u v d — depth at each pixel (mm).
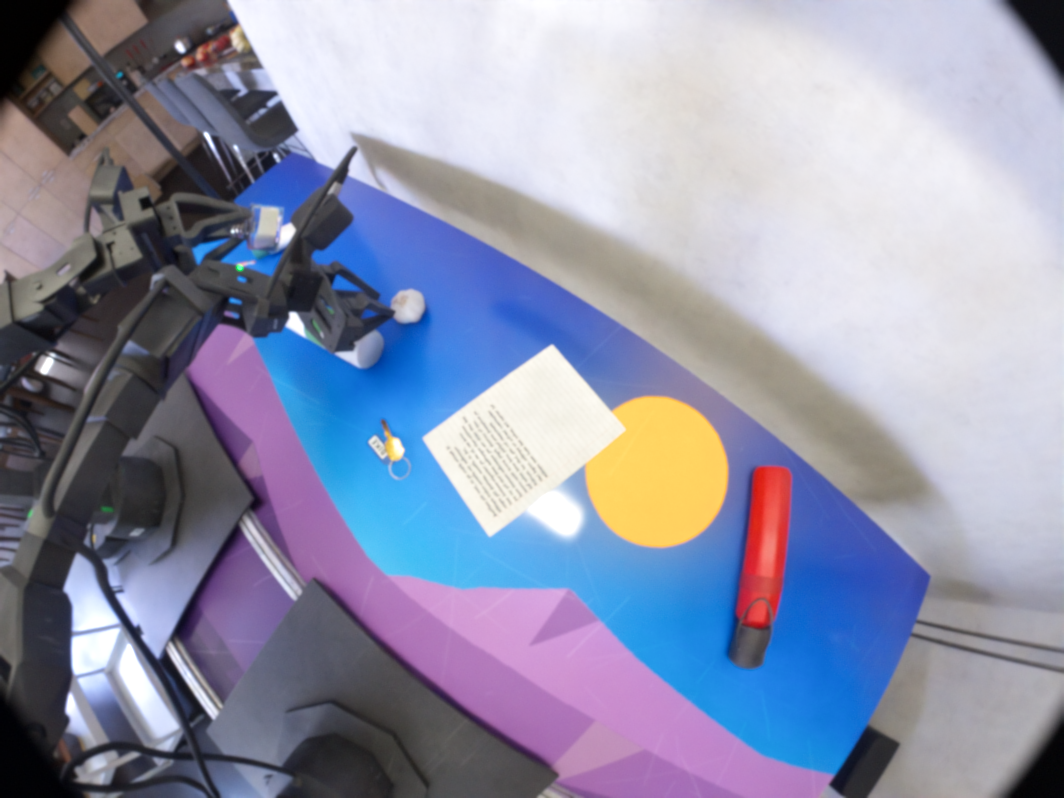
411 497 369
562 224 582
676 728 277
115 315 1387
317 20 362
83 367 1258
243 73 1136
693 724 277
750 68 201
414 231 499
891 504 516
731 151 289
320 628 293
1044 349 138
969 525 356
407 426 396
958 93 91
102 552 261
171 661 771
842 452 537
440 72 398
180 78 459
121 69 976
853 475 557
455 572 343
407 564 345
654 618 324
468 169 590
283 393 411
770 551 299
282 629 288
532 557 349
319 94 584
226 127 658
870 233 244
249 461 379
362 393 410
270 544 337
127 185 156
